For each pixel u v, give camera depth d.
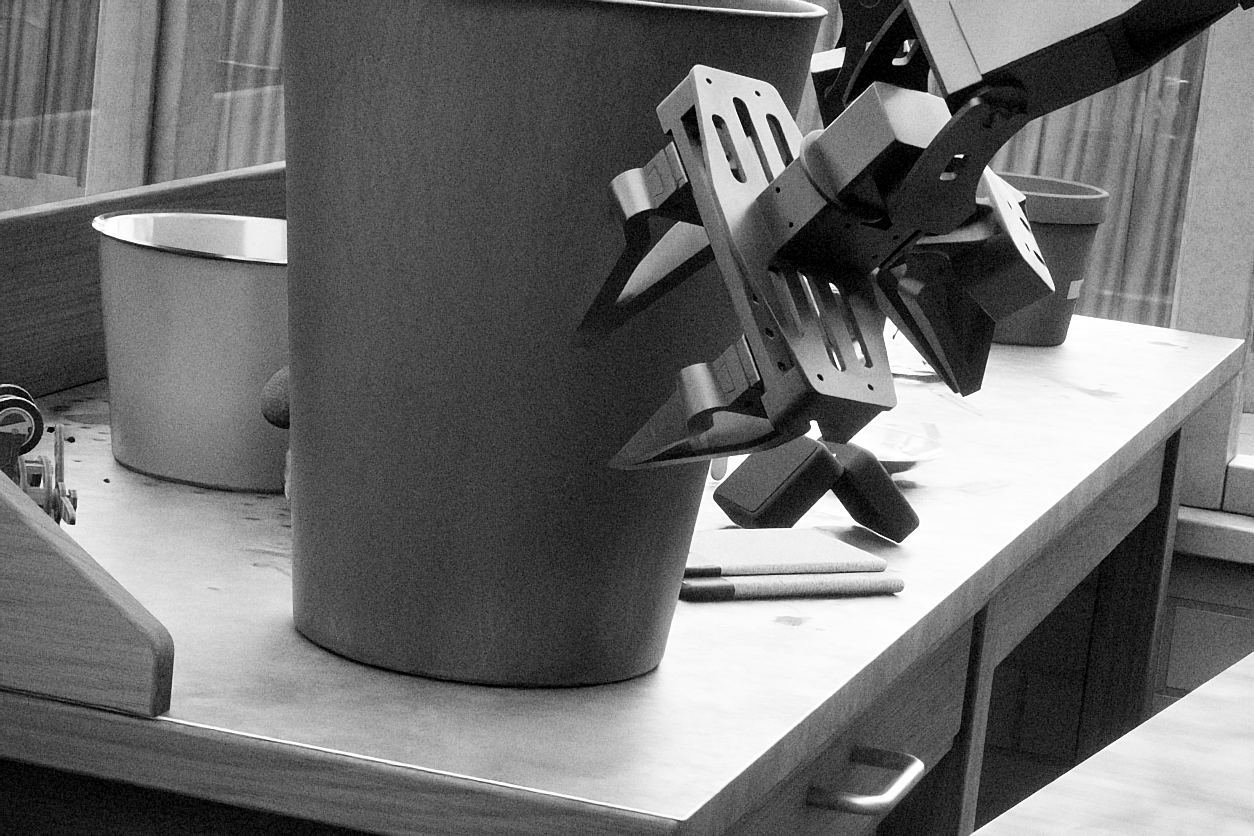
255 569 1.688
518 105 1.450
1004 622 2.203
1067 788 1.382
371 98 1.486
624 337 1.478
